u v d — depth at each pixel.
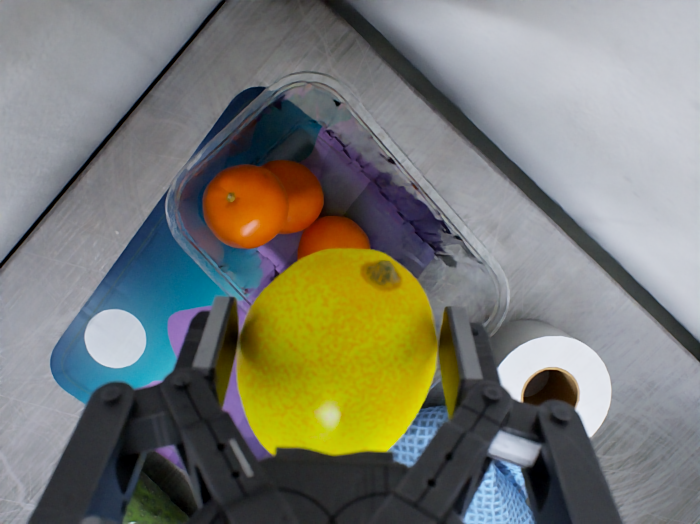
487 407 0.164
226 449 0.143
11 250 0.435
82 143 0.397
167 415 0.165
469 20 0.301
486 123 0.423
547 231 0.440
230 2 0.407
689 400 0.464
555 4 0.230
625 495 0.474
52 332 0.435
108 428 0.153
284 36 0.412
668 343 0.457
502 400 0.166
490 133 0.436
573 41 0.243
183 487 0.457
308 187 0.387
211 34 0.409
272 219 0.345
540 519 0.157
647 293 0.476
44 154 0.360
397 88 0.420
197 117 0.417
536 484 0.167
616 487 0.473
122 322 0.435
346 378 0.187
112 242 0.428
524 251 0.441
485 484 0.413
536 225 0.439
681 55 0.198
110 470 0.147
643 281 0.456
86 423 0.154
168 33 0.381
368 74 0.418
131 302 0.433
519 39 0.277
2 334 0.434
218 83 0.414
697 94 0.210
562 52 0.257
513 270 0.443
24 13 0.243
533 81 0.304
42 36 0.266
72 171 0.420
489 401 0.165
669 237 0.341
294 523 0.125
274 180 0.352
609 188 0.348
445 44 0.355
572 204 0.429
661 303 0.470
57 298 0.432
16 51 0.258
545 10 0.239
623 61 0.227
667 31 0.194
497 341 0.429
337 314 0.187
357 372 0.187
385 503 0.130
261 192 0.341
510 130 0.396
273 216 0.345
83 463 0.144
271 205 0.343
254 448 0.453
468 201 0.434
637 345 0.456
